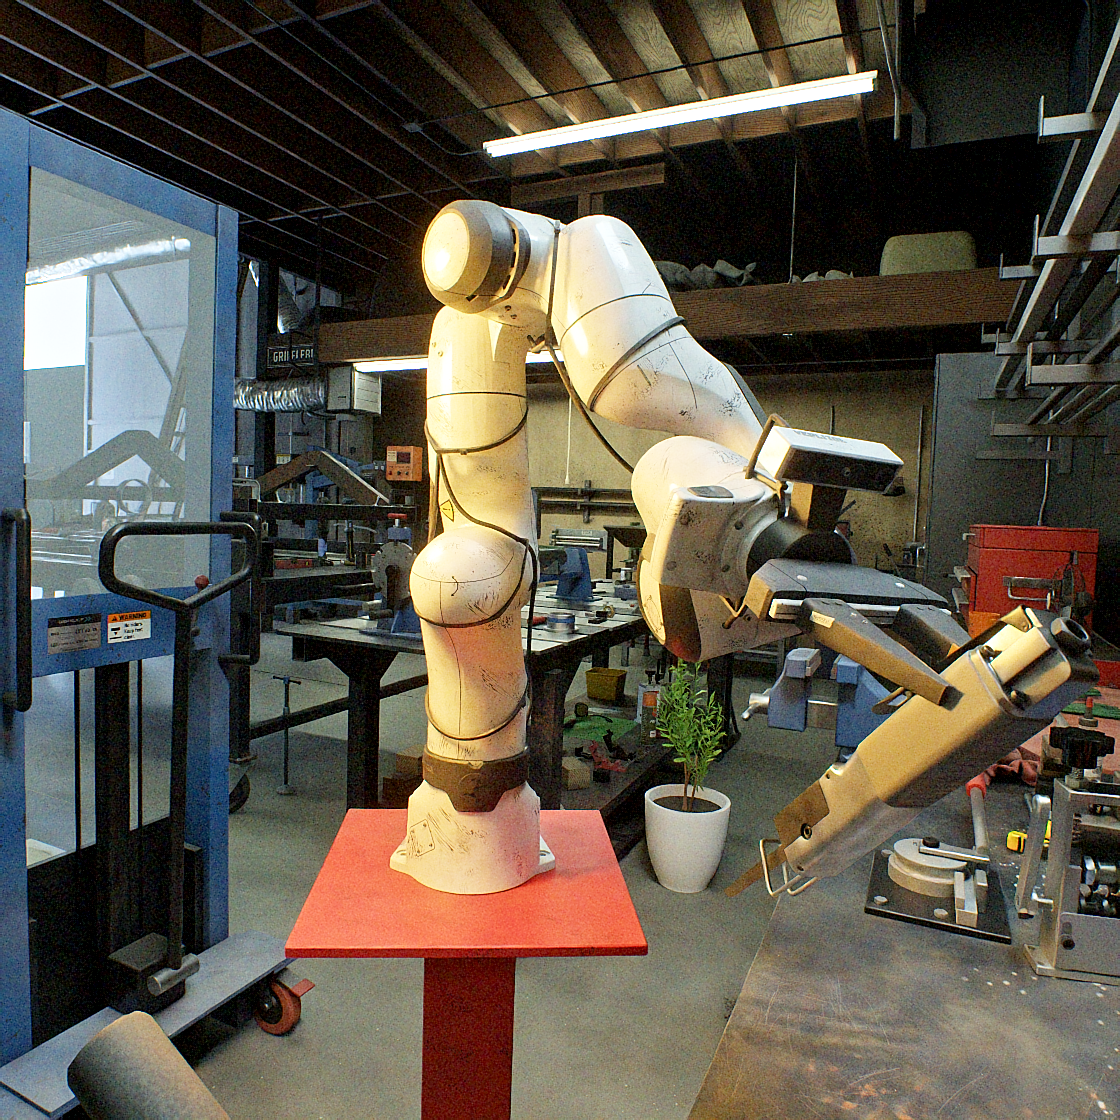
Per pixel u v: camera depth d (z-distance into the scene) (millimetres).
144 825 1820
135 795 3373
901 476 6589
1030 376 1704
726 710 4351
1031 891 695
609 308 666
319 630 2333
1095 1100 534
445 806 841
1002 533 2442
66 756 3830
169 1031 1568
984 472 4353
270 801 3380
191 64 4619
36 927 1511
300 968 2166
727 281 5489
